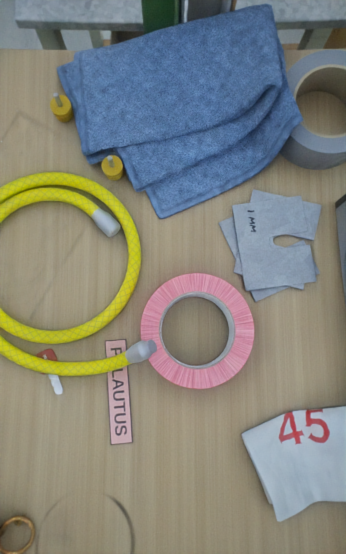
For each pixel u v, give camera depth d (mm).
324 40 732
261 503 513
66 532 509
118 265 551
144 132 540
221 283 508
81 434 523
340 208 544
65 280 548
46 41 734
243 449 521
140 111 544
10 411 527
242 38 547
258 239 549
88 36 1465
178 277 509
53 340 524
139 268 541
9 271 550
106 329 540
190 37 556
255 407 527
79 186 552
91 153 551
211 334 539
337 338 538
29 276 549
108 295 546
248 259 545
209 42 554
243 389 530
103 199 549
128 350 489
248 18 547
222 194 563
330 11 683
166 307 504
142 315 503
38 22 688
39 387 531
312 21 685
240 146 558
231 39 551
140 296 545
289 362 534
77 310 543
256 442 504
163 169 545
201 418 525
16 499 514
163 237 556
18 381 532
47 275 549
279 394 529
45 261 552
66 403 528
